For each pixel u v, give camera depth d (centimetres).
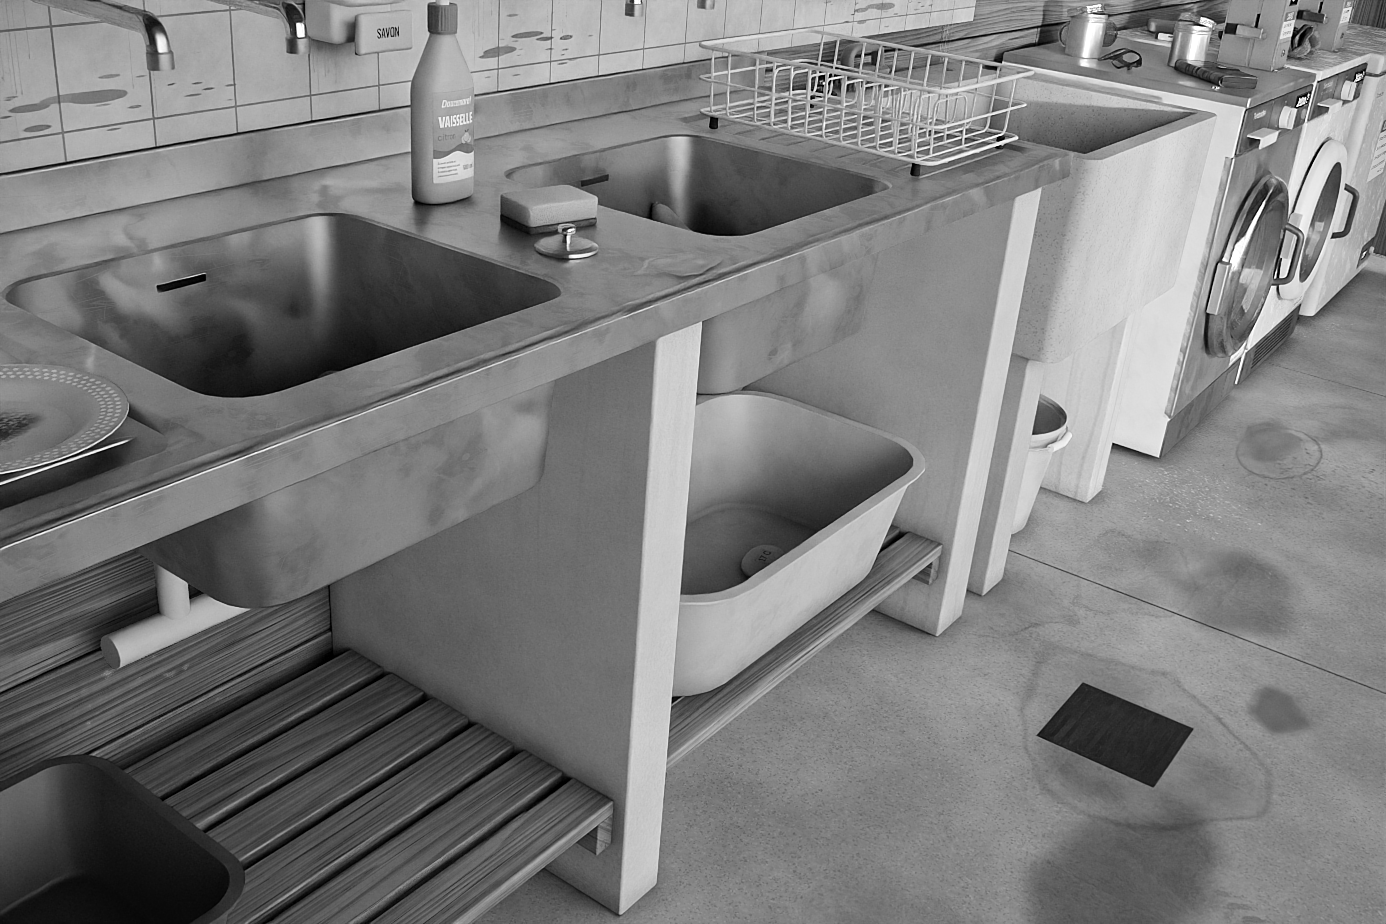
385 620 185.7
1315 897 187.2
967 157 201.8
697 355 146.7
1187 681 234.7
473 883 153.1
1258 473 316.5
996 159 202.2
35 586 84.3
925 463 231.6
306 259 149.8
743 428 237.7
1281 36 314.3
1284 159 323.6
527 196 149.2
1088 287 230.5
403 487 121.2
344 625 192.4
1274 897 186.7
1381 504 306.2
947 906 181.2
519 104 189.9
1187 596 261.6
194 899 138.0
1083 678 233.3
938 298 219.9
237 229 141.7
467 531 168.6
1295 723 225.4
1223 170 286.5
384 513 120.4
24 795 142.3
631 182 193.0
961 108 275.9
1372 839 199.3
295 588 114.7
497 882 153.6
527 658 169.5
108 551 88.0
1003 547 256.4
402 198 156.6
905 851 190.6
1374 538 290.2
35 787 143.2
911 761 209.2
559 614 163.0
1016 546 275.0
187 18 144.3
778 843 190.2
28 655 154.7
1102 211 223.2
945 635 242.7
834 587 210.3
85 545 86.4
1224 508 298.1
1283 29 313.9
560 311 125.9
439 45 148.5
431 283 144.8
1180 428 323.0
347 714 179.2
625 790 166.2
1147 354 310.0
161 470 91.8
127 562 162.2
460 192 156.6
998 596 256.4
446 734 178.1
